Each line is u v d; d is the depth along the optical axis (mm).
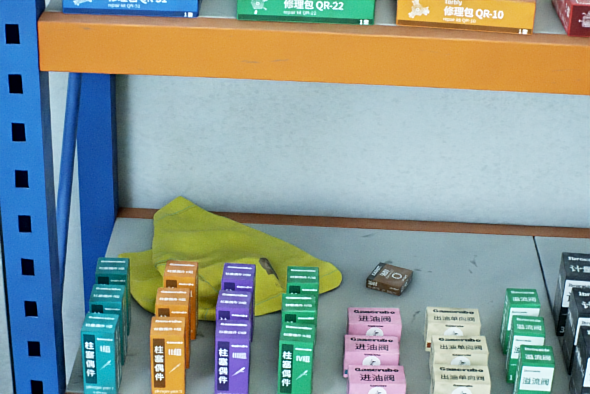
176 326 1402
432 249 1730
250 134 1750
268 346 1524
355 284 1648
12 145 1260
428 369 1495
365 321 1513
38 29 1205
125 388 1444
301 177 1778
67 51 1215
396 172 1770
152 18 1216
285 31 1200
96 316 1413
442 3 1206
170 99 1729
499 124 1732
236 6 1250
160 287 1469
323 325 1566
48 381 1392
